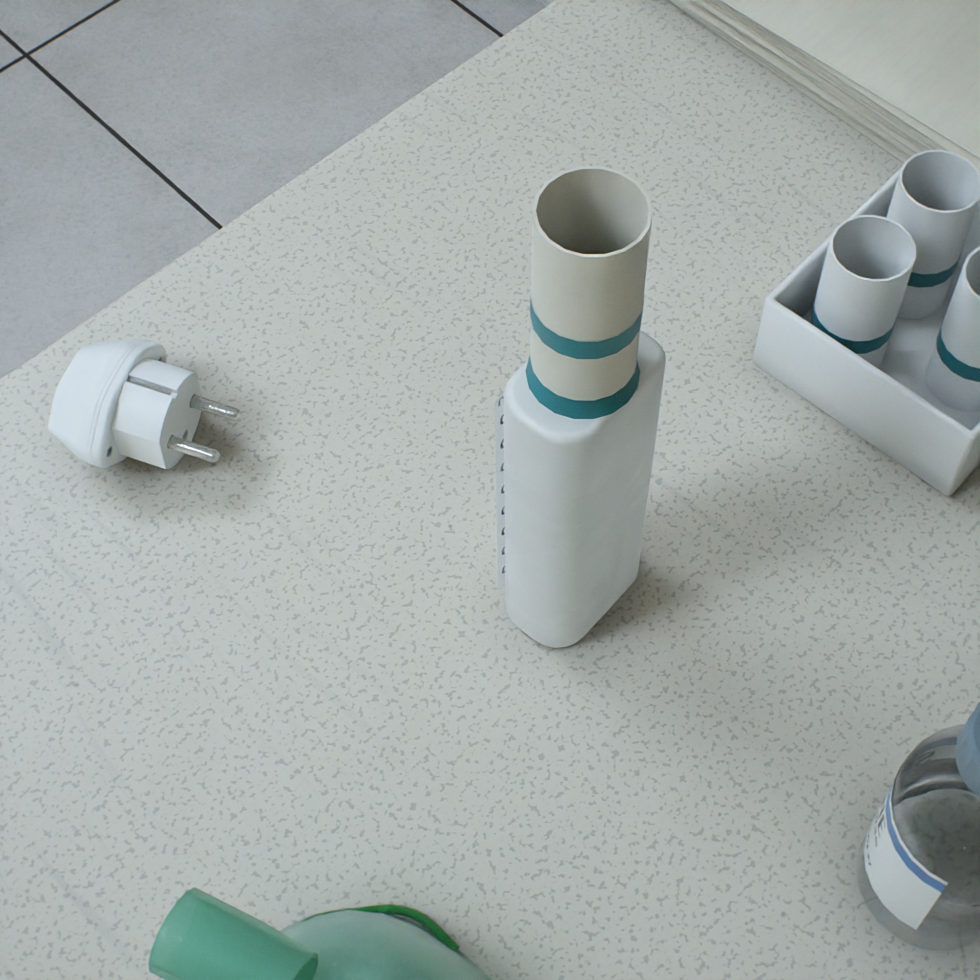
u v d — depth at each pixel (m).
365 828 0.555
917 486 0.624
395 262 0.680
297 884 0.546
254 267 0.679
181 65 2.000
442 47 2.014
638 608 0.598
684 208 0.694
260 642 0.591
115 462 0.619
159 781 0.564
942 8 0.723
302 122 1.951
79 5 2.053
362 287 0.673
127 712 0.577
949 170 0.627
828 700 0.579
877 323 0.611
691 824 0.556
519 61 0.738
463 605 0.598
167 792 0.562
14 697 0.581
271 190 1.897
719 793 0.561
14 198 1.893
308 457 0.631
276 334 0.661
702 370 0.651
